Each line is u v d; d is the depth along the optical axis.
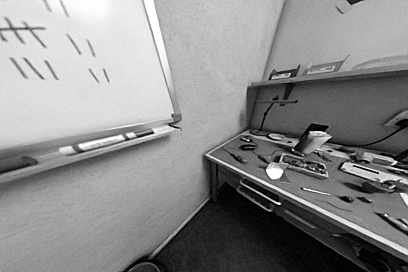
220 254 0.625
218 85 0.367
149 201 0.381
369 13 0.330
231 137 0.685
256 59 0.471
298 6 0.408
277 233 0.707
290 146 0.519
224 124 0.532
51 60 0.123
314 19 0.400
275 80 0.431
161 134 0.208
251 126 0.837
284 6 0.430
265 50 0.493
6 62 0.106
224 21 0.272
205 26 0.243
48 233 0.205
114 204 0.282
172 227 0.652
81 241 0.262
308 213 0.284
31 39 0.110
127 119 0.205
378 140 0.448
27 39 0.108
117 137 0.171
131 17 0.151
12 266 0.188
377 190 0.245
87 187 0.217
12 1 0.096
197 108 0.343
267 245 0.653
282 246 0.646
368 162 0.366
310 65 0.415
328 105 0.493
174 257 0.621
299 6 0.407
